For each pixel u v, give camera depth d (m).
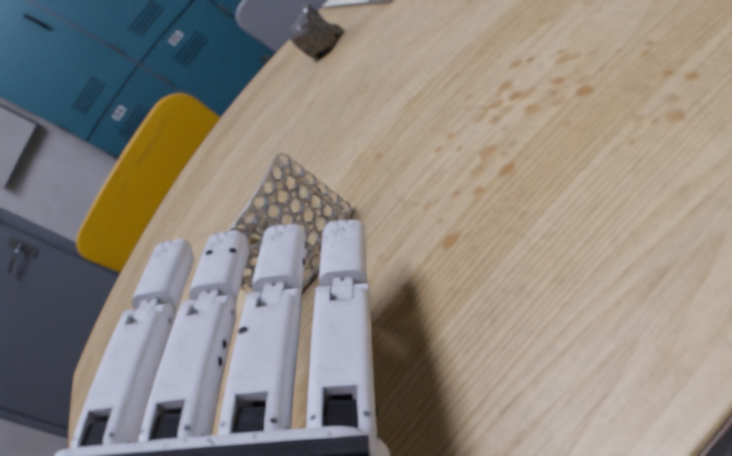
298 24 0.281
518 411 0.122
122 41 0.807
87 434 0.089
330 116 0.251
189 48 0.948
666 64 0.117
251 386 0.098
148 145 0.658
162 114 0.635
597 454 0.107
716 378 0.093
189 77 1.020
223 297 0.116
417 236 0.163
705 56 0.108
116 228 0.720
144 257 0.457
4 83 0.651
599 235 0.119
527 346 0.125
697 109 0.107
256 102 0.391
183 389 0.096
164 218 0.458
